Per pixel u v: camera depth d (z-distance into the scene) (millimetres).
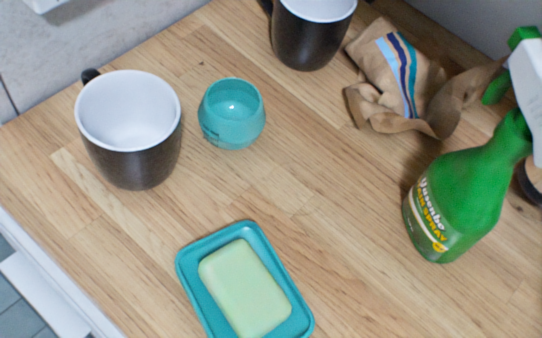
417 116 611
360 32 675
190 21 646
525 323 501
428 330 485
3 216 542
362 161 572
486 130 617
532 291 519
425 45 650
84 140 455
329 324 476
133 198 515
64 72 562
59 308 576
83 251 481
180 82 596
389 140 592
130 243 491
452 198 451
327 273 500
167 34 630
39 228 487
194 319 462
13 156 522
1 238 1402
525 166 543
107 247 486
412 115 602
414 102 607
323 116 598
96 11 539
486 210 437
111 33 577
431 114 589
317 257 507
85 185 515
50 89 563
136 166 463
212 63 617
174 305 466
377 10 702
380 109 543
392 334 479
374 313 486
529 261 536
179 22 643
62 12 507
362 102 555
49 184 511
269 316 439
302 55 595
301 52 591
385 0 712
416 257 521
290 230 518
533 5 606
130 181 488
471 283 515
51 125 545
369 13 695
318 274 499
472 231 451
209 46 630
